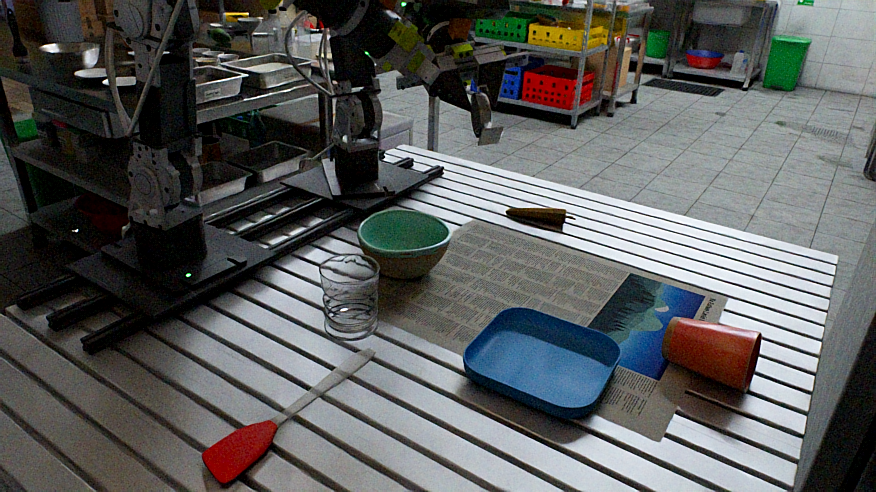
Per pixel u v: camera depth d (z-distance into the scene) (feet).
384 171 4.393
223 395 2.467
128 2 2.504
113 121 6.654
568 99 15.207
